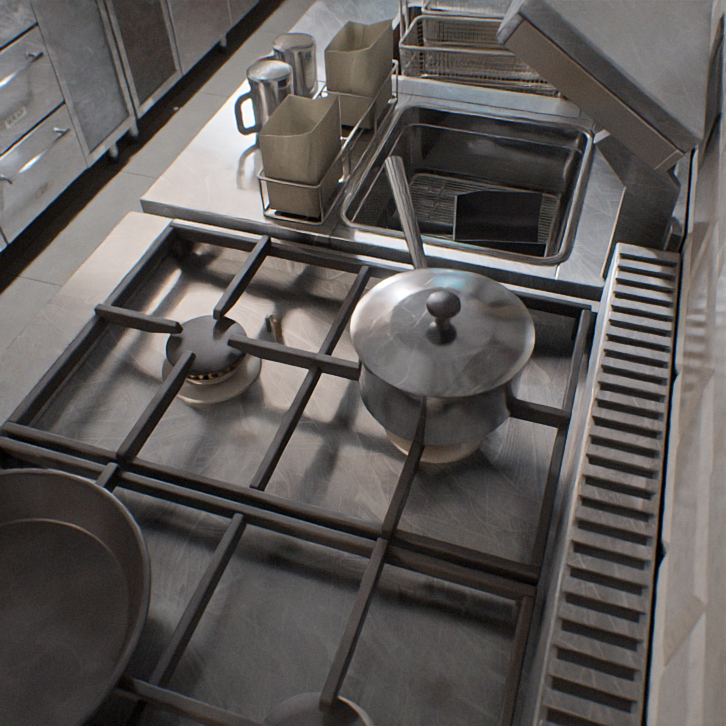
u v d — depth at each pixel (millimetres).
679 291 818
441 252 1003
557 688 531
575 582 579
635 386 710
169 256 1066
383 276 971
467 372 706
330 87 1174
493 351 722
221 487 744
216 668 677
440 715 647
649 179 847
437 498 792
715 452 513
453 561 701
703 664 433
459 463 821
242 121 1163
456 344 725
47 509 703
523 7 748
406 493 732
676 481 603
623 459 655
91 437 854
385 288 791
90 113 2456
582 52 761
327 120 995
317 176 1008
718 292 609
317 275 1027
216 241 1021
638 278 812
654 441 667
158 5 2685
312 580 732
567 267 979
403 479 735
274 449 774
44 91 2228
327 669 675
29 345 900
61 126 2329
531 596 664
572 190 1173
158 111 3026
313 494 798
